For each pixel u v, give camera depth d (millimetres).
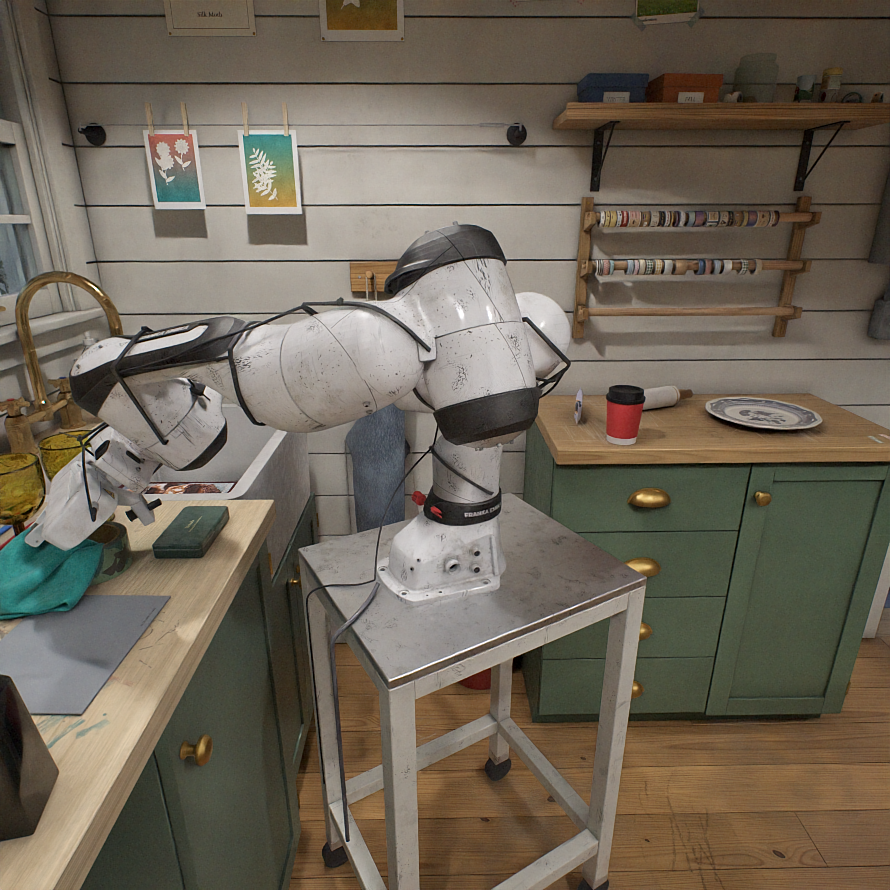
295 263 1619
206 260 1612
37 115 1361
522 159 1542
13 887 441
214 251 1604
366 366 515
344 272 1630
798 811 1469
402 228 1593
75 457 855
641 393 1327
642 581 990
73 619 734
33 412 1267
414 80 1476
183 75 1463
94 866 743
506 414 547
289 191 1489
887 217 1571
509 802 1491
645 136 1529
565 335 642
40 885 442
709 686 1617
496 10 1429
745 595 1510
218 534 933
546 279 1646
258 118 1498
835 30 1456
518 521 1179
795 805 1481
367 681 1885
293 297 1650
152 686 632
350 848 1171
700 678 1598
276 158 1464
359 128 1510
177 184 1481
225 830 879
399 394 545
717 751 1633
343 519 1889
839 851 1373
